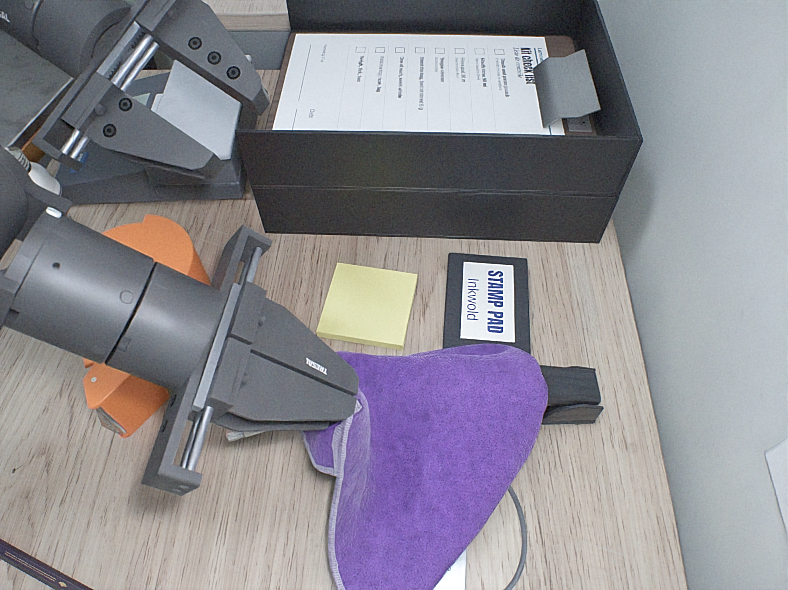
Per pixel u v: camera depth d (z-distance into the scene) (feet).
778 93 1.107
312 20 2.109
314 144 1.542
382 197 1.705
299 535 1.348
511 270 1.702
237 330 0.971
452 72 1.954
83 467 1.442
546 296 1.721
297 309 1.706
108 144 1.079
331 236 1.862
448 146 1.530
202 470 1.437
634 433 1.477
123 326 0.845
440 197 1.693
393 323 1.640
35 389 1.566
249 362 0.984
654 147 1.726
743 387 1.208
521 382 1.359
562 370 1.426
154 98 2.040
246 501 1.394
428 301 1.716
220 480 1.423
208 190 1.904
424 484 1.336
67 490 1.409
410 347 1.630
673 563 1.297
